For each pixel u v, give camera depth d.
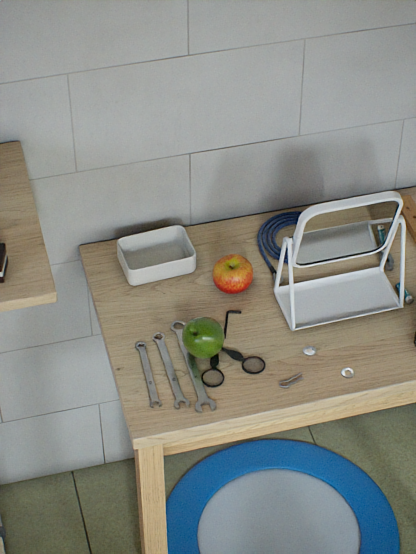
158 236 2.390
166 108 2.249
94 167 2.298
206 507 2.820
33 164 2.254
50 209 2.338
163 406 2.108
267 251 2.394
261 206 2.480
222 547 2.739
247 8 2.147
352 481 2.858
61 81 2.147
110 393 2.746
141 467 2.126
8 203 2.072
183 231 2.384
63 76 2.141
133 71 2.174
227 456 2.913
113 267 2.365
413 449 2.948
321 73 2.289
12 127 2.185
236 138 2.342
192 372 2.158
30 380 2.647
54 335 2.573
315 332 2.239
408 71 2.342
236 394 2.128
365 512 2.794
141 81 2.193
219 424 2.086
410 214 2.453
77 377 2.681
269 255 2.392
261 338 2.227
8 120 2.173
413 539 2.757
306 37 2.224
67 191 2.320
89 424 2.800
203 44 2.174
